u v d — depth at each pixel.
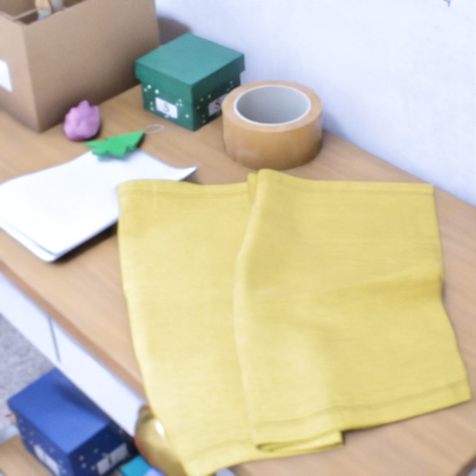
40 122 1.038
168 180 0.938
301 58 1.081
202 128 1.057
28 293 0.849
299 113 1.044
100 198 0.932
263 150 0.976
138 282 0.837
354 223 0.914
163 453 0.766
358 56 1.015
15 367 1.733
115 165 0.993
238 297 0.796
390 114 1.015
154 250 0.877
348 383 0.735
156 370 0.747
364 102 1.037
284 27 1.081
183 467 0.759
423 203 0.941
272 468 0.674
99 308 0.813
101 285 0.838
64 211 0.904
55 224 0.879
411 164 1.023
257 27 1.115
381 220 0.918
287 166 0.989
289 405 0.716
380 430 0.705
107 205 0.912
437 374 0.751
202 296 0.826
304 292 0.826
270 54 1.117
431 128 0.981
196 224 0.910
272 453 0.683
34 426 1.280
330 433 0.691
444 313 0.811
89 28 1.045
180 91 1.027
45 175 0.964
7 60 1.026
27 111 1.041
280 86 1.040
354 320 0.802
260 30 1.113
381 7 0.964
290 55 1.093
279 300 0.796
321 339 0.770
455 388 0.738
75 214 0.898
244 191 0.955
